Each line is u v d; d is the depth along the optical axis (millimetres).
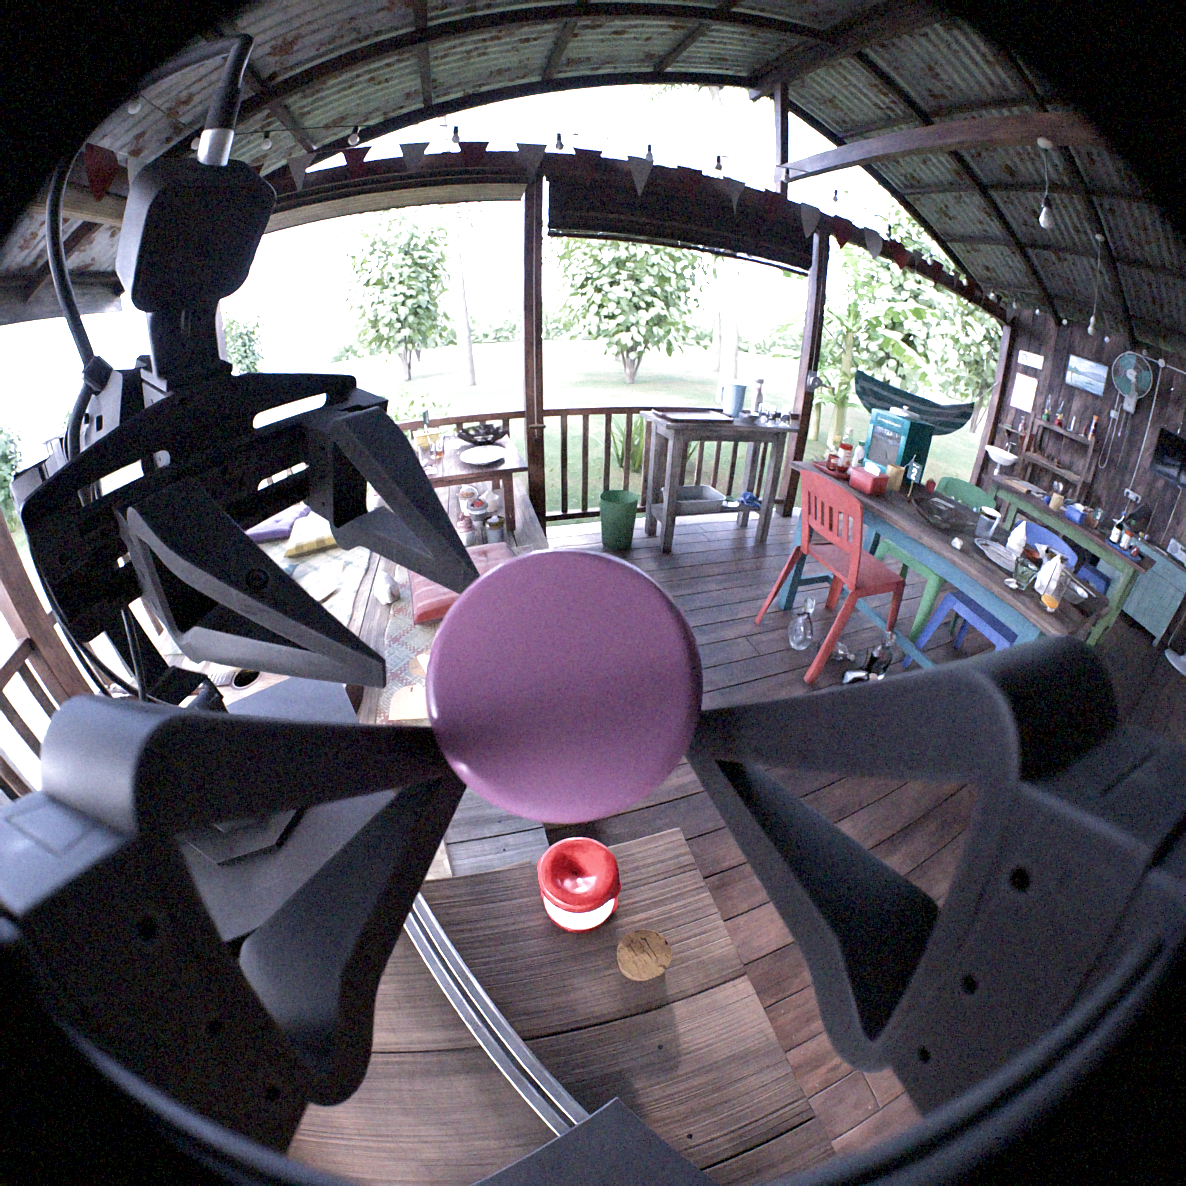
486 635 73
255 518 132
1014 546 1138
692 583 2361
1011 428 3140
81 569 74
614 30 1046
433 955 313
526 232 1777
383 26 640
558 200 1732
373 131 1382
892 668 1775
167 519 73
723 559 2599
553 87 1467
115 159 396
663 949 324
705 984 318
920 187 1966
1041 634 882
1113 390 1926
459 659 72
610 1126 185
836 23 791
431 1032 266
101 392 99
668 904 394
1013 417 3130
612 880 336
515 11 746
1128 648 1777
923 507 1396
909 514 1392
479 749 67
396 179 1338
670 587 2322
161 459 112
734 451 2849
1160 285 863
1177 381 1243
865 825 1148
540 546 1762
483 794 65
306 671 98
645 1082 237
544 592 75
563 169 1622
